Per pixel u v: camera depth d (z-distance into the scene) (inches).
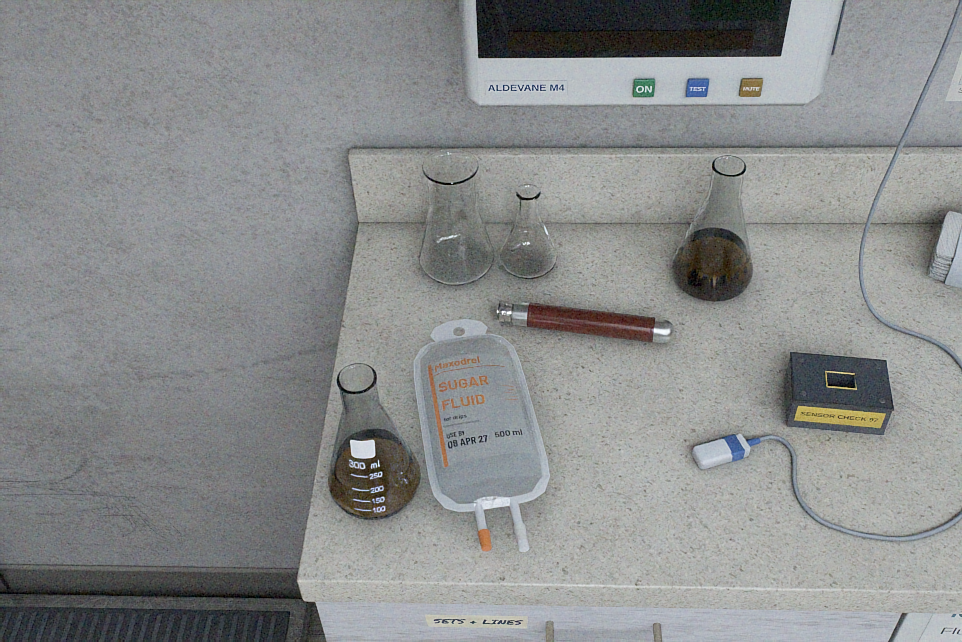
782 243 49.02
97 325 57.93
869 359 42.15
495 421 40.70
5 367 60.72
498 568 38.27
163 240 53.28
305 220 51.99
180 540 73.15
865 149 47.13
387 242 49.87
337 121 47.73
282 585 76.63
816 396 41.03
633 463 41.12
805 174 47.75
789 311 46.18
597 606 38.68
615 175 48.17
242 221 52.19
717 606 38.37
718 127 47.22
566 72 36.69
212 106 47.40
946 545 38.36
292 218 51.93
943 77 45.01
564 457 41.41
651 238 49.51
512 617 41.46
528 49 35.99
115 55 45.71
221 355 59.32
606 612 40.95
